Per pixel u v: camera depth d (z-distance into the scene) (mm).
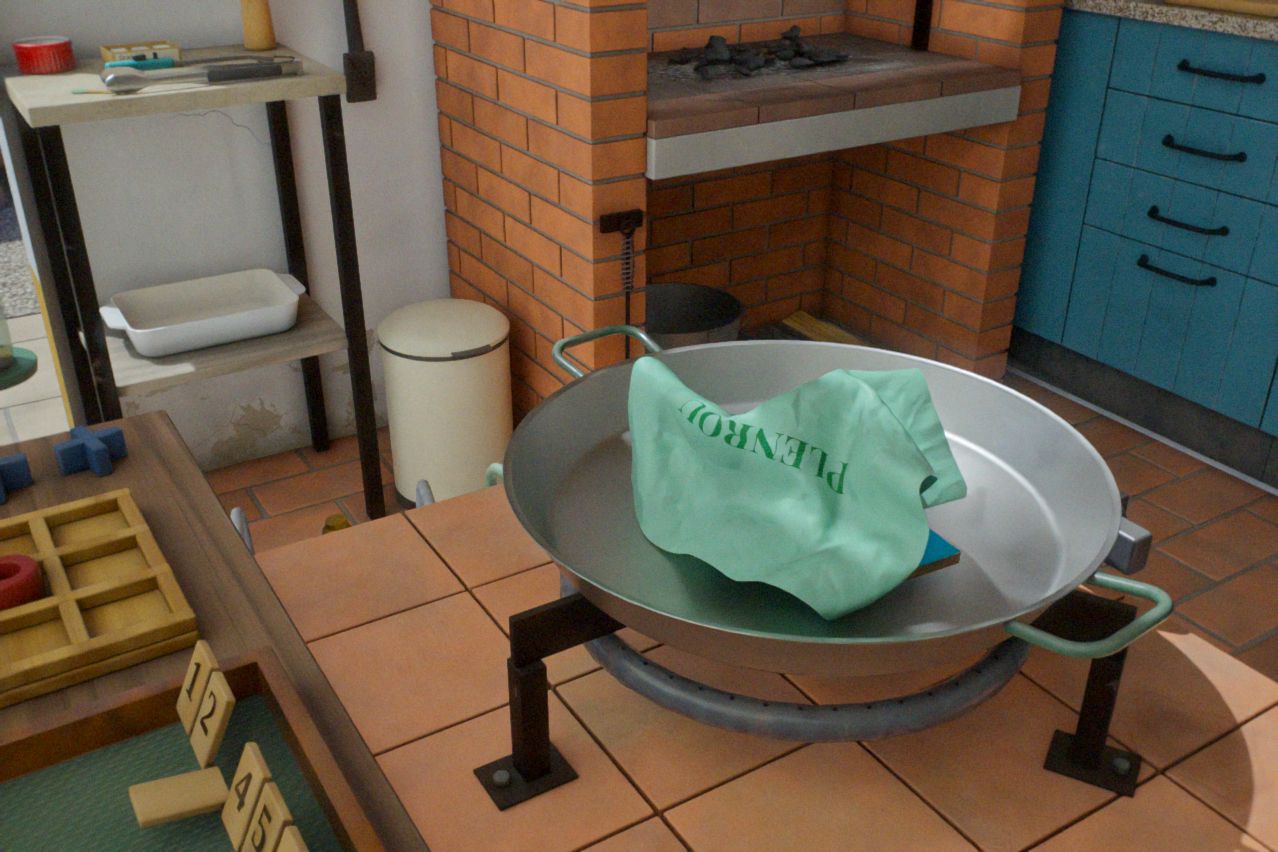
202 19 2160
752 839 777
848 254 2982
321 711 729
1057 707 894
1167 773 833
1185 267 2422
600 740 861
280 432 2563
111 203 2201
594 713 885
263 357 2103
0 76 1971
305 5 2245
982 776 829
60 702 735
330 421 2616
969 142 2558
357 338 2163
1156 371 2540
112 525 895
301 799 652
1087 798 811
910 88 2249
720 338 2407
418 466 2302
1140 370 2574
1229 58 2239
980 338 2680
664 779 825
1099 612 786
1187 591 2140
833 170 2954
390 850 632
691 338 2371
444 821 790
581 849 773
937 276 2736
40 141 1771
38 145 2061
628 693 905
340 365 2576
